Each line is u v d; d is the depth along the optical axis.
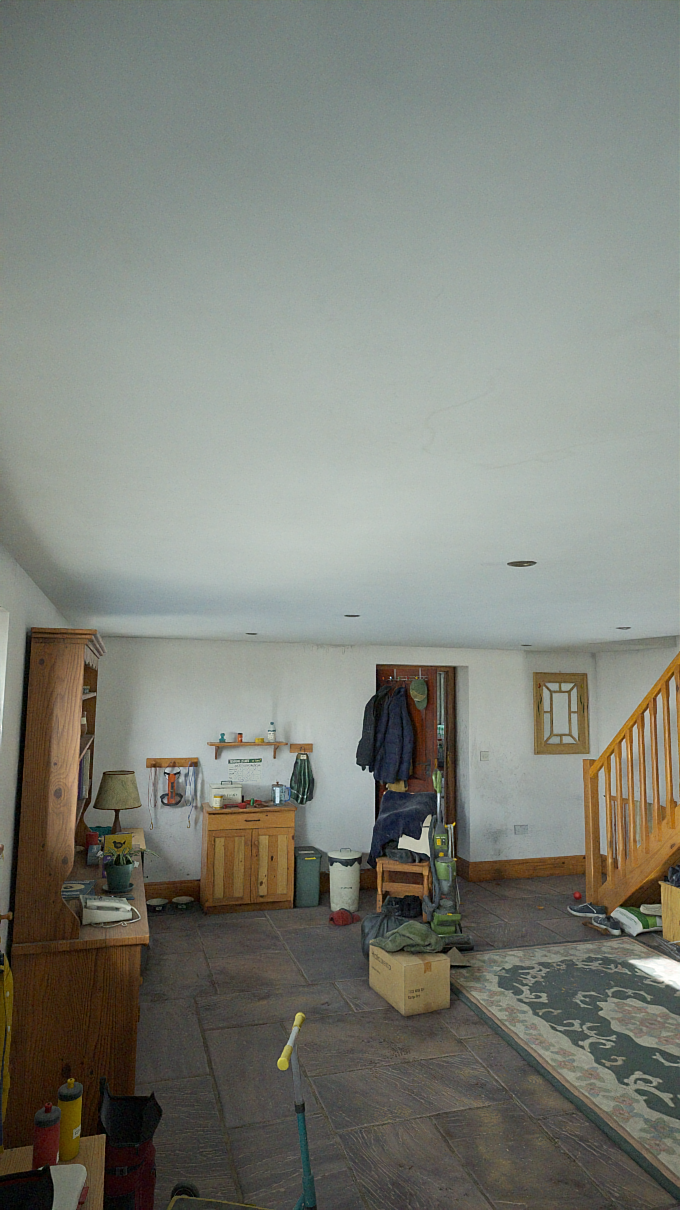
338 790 6.379
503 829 6.808
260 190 0.590
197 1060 3.401
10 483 1.458
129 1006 2.634
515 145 0.538
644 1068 3.358
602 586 2.762
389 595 3.110
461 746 6.950
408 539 1.949
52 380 0.963
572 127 0.520
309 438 1.173
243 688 6.229
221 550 2.141
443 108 0.504
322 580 2.706
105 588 3.009
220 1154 2.718
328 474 1.368
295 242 0.658
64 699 2.691
